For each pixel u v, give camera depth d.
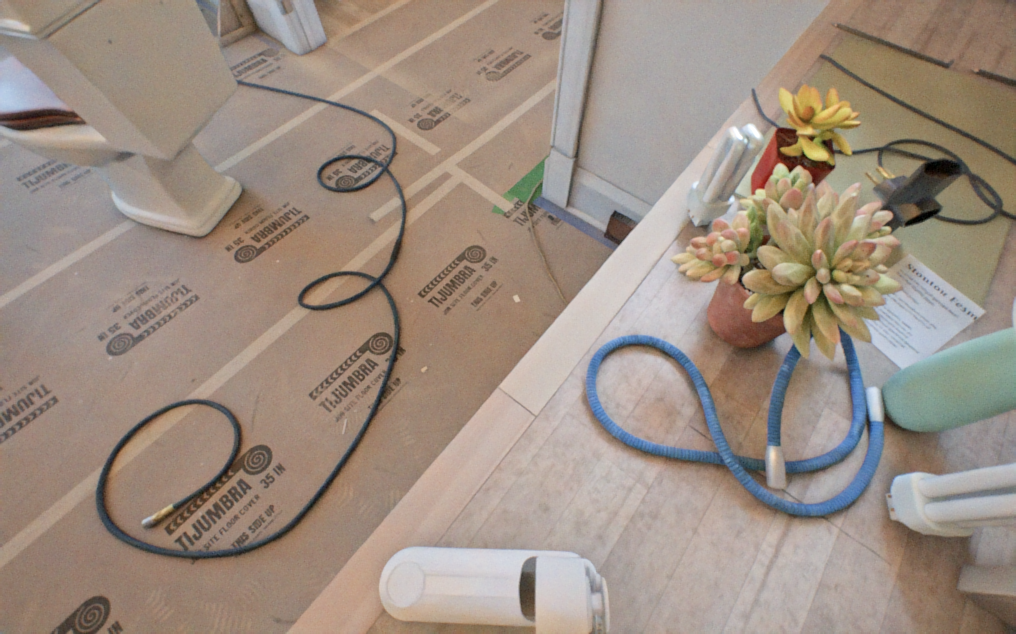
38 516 1.120
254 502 1.143
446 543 0.293
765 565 0.289
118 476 1.170
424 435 1.235
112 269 1.501
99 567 1.067
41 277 1.480
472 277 1.503
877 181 0.404
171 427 1.237
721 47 0.964
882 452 0.326
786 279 0.262
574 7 1.102
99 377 1.307
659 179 1.320
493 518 0.301
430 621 0.251
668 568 0.287
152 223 1.569
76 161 1.311
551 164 1.534
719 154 0.368
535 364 0.358
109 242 1.558
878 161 0.472
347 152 1.803
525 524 0.299
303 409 1.267
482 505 0.305
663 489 0.311
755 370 0.358
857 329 0.281
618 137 1.308
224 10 2.092
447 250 1.559
